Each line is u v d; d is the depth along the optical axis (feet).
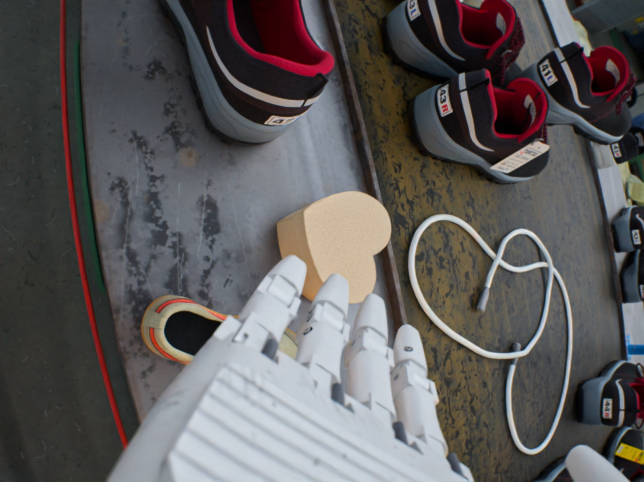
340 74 1.478
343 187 1.400
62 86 1.152
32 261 2.700
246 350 0.243
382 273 1.443
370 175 1.436
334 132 1.414
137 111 1.031
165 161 1.062
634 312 3.225
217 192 1.138
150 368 0.960
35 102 2.823
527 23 2.703
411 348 0.491
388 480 0.178
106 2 1.002
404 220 1.546
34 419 2.513
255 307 0.350
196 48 1.018
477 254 1.789
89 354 2.850
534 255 2.112
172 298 0.919
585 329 2.442
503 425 1.759
